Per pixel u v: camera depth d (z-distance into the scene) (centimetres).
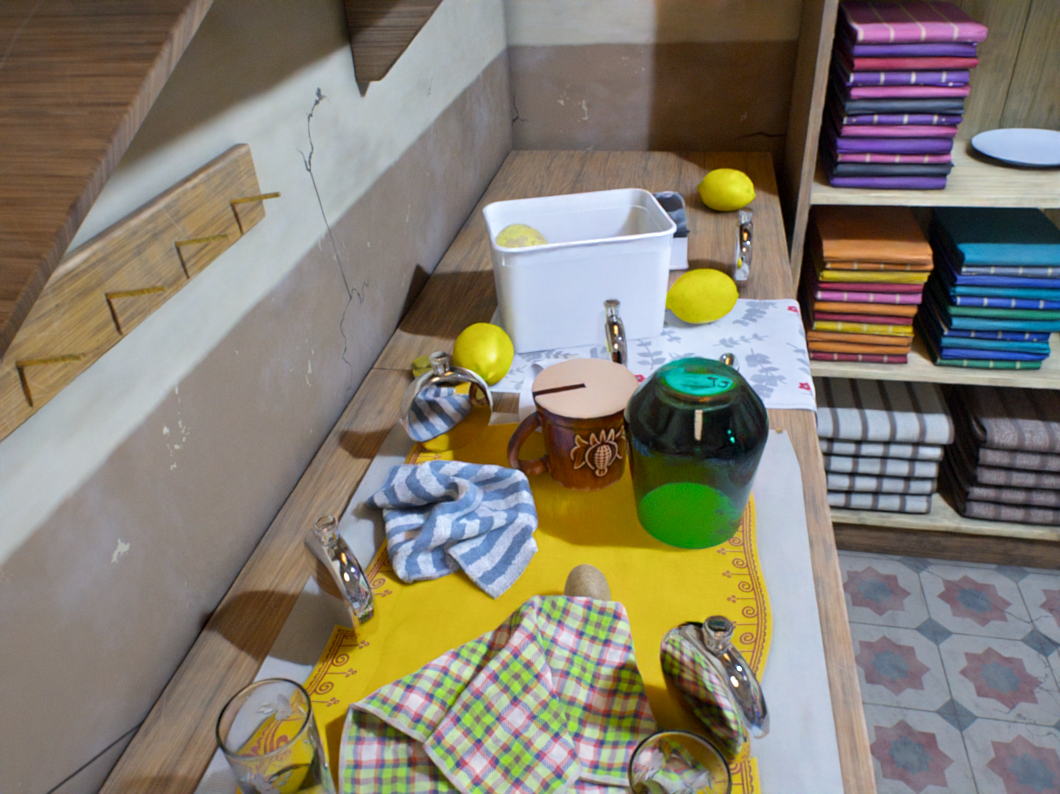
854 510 188.1
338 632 71.7
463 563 76.0
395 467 89.9
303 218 89.8
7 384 50.1
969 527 182.3
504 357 101.6
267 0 79.8
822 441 180.6
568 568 76.7
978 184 148.6
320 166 93.1
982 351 162.3
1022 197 143.1
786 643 69.0
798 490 84.9
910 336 164.7
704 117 178.1
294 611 74.5
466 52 147.4
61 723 58.5
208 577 75.7
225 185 71.8
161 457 67.8
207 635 73.8
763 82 172.2
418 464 90.6
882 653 170.0
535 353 111.3
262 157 80.6
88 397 59.1
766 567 76.2
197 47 69.3
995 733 154.2
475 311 122.4
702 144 181.3
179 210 65.7
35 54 34.6
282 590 77.9
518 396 103.1
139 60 33.9
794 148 160.8
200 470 73.4
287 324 87.6
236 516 79.8
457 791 58.7
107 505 61.7
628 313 109.9
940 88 138.5
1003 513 180.2
